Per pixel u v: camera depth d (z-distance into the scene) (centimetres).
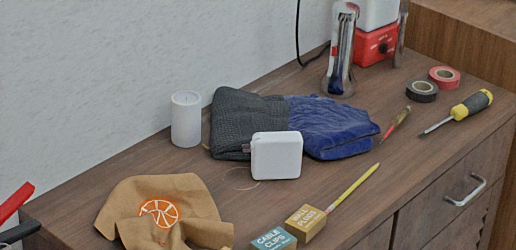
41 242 139.7
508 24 185.4
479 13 189.1
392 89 176.4
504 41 180.2
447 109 171.1
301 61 184.2
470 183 171.3
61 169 145.5
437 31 190.6
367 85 177.3
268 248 131.9
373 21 178.2
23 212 140.0
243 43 169.9
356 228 140.3
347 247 139.2
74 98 141.5
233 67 170.5
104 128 149.7
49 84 136.2
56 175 145.2
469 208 176.7
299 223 137.0
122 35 144.3
